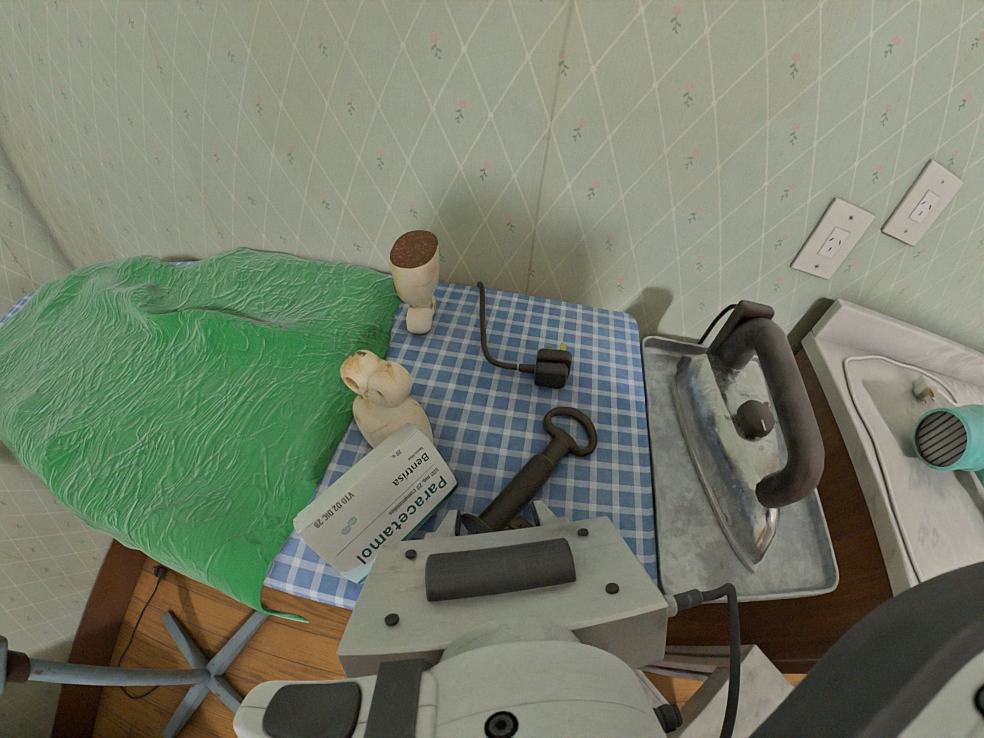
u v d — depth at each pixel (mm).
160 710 496
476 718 68
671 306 546
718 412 347
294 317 341
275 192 403
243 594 190
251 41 253
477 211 438
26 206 310
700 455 357
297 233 457
